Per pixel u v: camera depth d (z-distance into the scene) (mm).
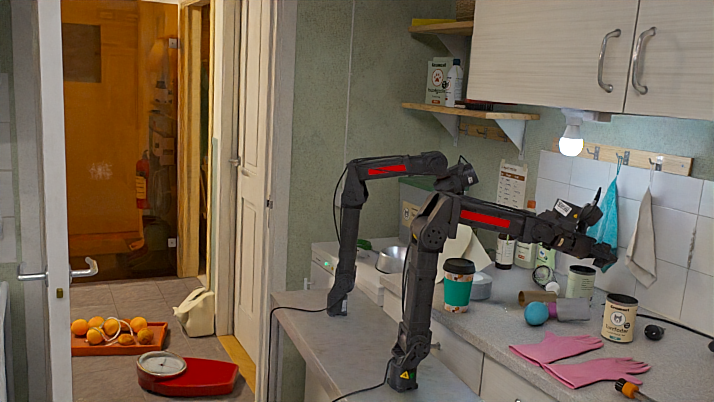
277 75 2290
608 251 1424
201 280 4435
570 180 2015
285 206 2399
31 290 2042
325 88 2390
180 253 4426
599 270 1923
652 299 1759
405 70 2536
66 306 1361
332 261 2266
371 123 2514
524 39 1701
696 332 1609
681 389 1294
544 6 1631
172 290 4201
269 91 2333
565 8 1566
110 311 3780
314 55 2342
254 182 3094
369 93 2482
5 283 1935
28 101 1927
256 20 2990
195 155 4327
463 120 2526
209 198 3563
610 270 1885
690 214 1647
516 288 1881
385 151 2571
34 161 1968
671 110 1314
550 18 1613
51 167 1291
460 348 1598
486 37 1844
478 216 1348
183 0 3992
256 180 3064
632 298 1541
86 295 4014
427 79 2483
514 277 1990
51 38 1243
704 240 1615
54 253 1327
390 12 2451
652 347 1502
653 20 1345
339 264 1774
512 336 1514
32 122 1944
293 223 2444
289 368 2571
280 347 1975
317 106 2390
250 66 3099
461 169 1700
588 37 1504
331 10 2337
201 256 5005
